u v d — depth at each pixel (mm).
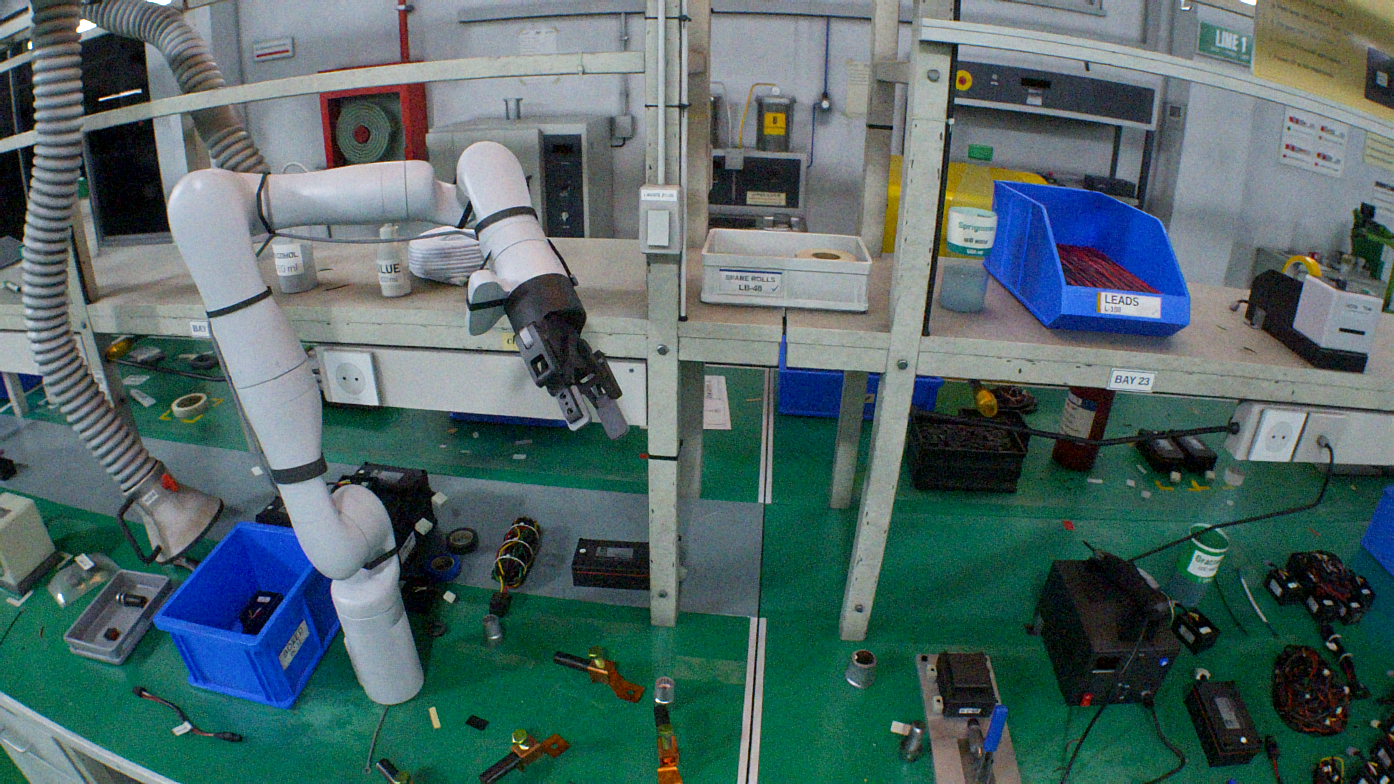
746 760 872
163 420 1708
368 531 829
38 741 984
